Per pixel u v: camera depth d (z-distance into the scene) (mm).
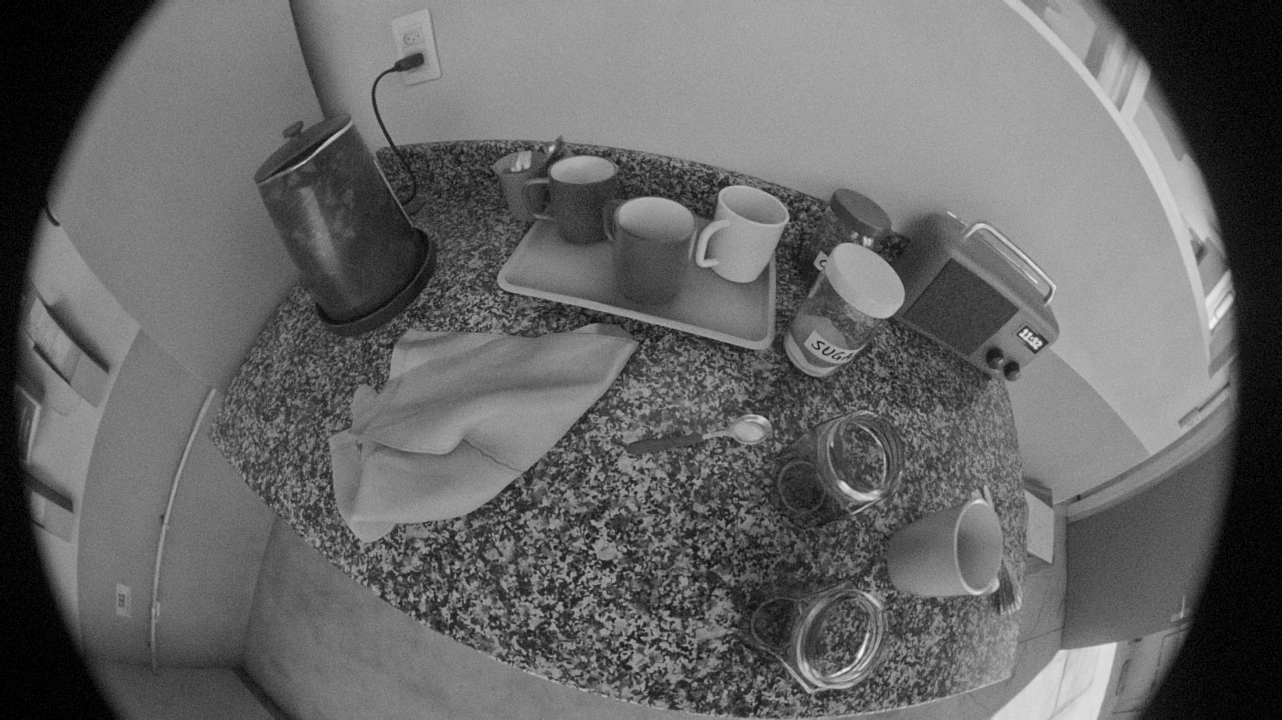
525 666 205
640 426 304
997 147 189
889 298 228
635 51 278
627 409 311
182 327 203
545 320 354
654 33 254
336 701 618
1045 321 223
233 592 624
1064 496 689
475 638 212
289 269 378
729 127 336
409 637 812
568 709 756
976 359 329
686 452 294
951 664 181
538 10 240
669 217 335
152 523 312
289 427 278
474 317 353
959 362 363
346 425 286
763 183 374
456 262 394
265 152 243
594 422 304
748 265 356
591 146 398
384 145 440
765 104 296
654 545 257
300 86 234
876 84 220
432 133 416
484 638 212
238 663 515
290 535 899
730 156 370
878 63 198
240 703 341
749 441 298
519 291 348
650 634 223
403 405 293
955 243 249
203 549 523
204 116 112
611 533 260
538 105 362
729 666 210
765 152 349
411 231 343
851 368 344
